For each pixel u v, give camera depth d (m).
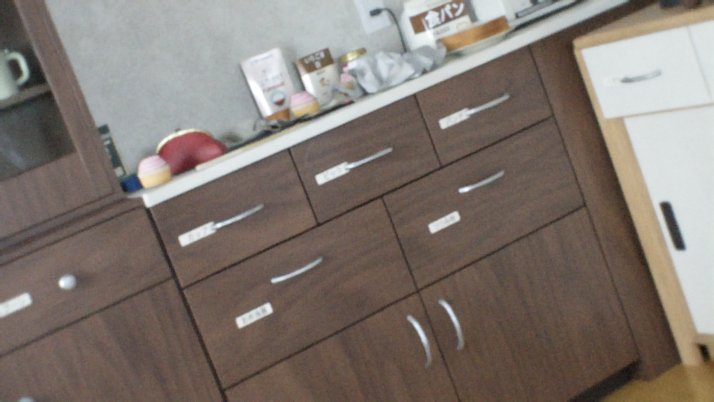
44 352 2.342
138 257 2.427
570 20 2.874
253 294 2.528
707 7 2.435
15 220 2.428
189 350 2.465
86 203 2.490
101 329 2.390
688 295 2.894
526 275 2.816
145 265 2.432
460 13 3.015
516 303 2.801
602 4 2.915
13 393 2.315
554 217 2.854
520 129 2.822
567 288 2.863
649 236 2.904
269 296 2.543
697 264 2.825
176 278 2.477
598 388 2.963
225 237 2.506
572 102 2.886
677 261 2.880
